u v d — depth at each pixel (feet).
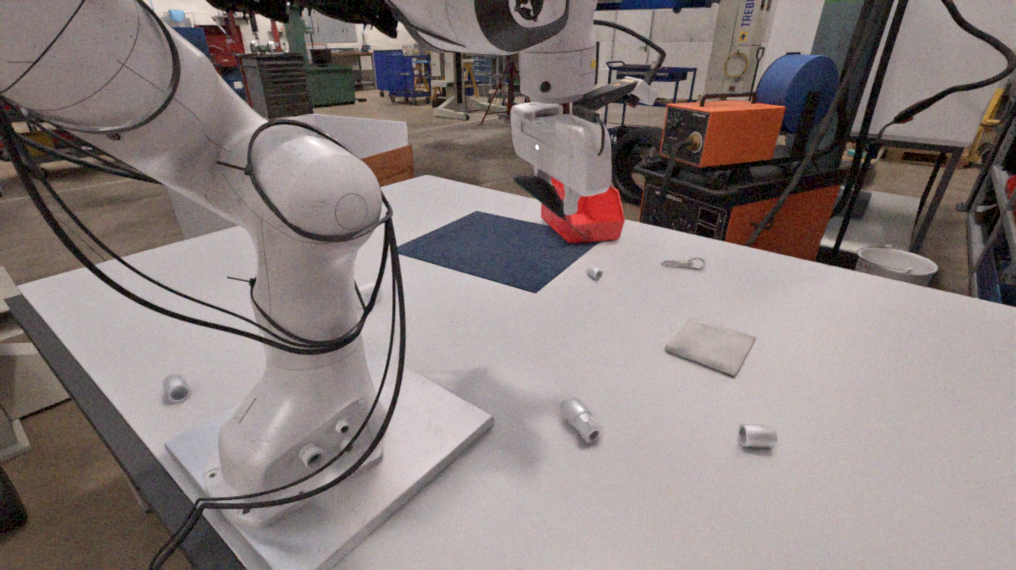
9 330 4.573
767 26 29.362
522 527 1.760
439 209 5.021
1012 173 10.479
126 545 4.271
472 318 3.071
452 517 1.796
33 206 12.811
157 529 4.411
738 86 18.389
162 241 10.633
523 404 2.351
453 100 27.998
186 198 6.053
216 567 1.635
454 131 23.217
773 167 7.027
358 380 1.902
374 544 1.700
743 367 2.619
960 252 10.175
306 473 1.824
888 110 7.338
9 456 5.129
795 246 6.692
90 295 3.334
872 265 7.424
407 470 1.917
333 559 1.613
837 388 2.463
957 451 2.089
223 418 2.177
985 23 6.394
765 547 1.693
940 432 2.189
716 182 5.916
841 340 2.855
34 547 4.253
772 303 3.253
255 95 23.355
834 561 1.648
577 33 1.671
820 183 6.298
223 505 1.689
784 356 2.710
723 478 1.958
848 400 2.382
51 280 3.538
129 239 10.734
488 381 2.508
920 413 2.300
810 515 1.807
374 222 1.464
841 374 2.566
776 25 7.849
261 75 22.456
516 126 2.174
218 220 5.940
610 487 1.917
